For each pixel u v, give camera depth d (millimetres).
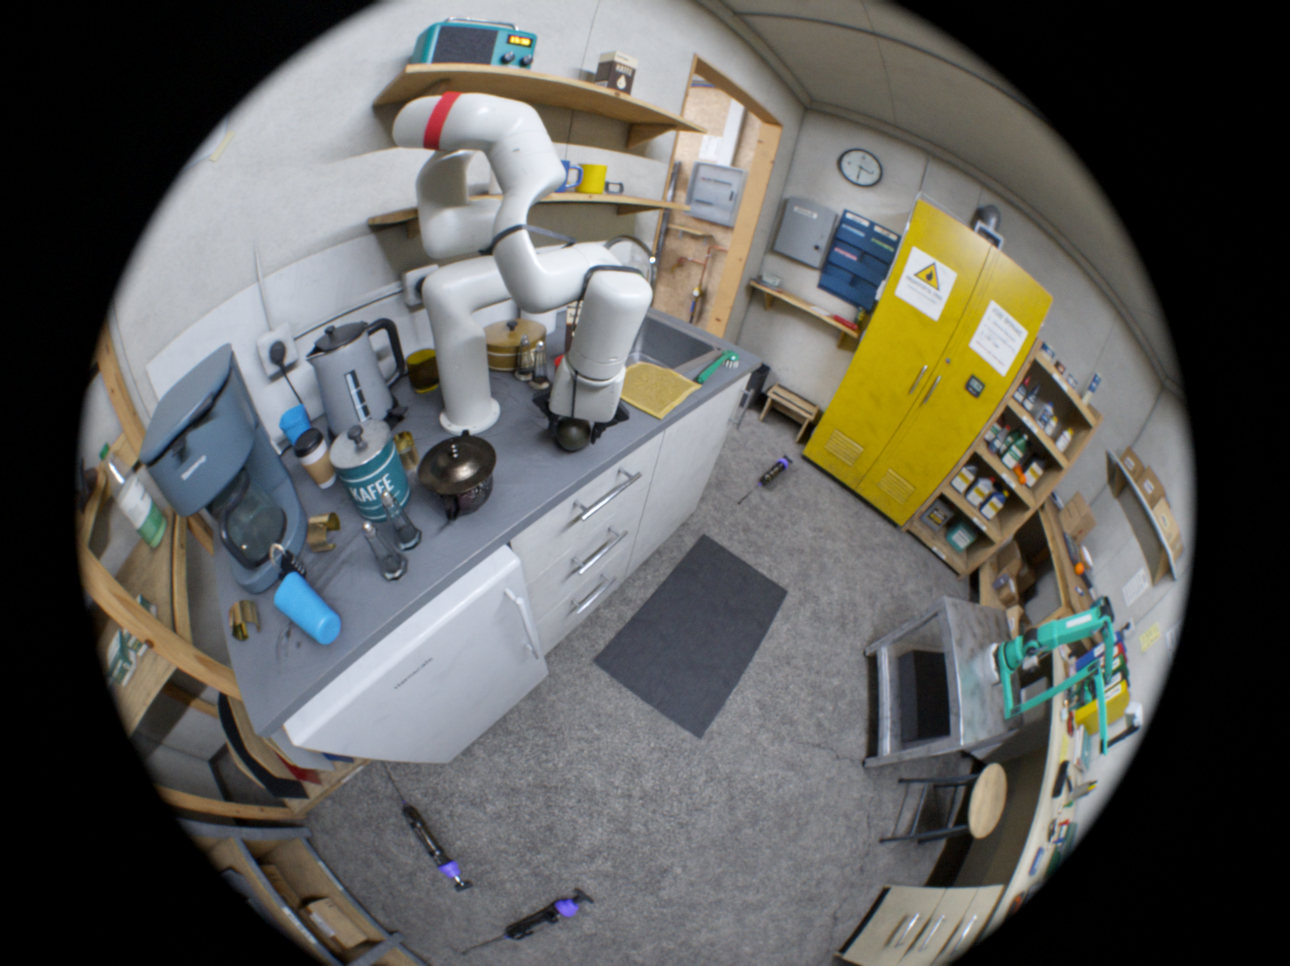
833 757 1045
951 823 686
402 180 419
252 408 326
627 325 375
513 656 763
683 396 810
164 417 130
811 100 947
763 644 1377
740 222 1667
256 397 427
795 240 1701
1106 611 302
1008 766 701
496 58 234
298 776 474
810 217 1538
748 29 390
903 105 500
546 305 354
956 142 504
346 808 605
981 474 1653
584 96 422
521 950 396
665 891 667
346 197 348
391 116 267
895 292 1261
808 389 2344
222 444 214
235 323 296
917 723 913
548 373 803
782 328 2214
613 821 852
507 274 333
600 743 1043
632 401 763
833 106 901
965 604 960
